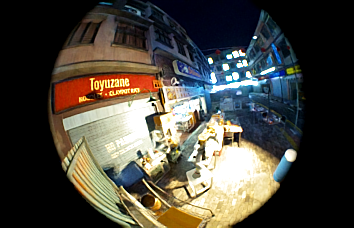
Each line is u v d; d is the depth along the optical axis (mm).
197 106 6648
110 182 541
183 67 4510
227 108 7241
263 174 647
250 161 1352
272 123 1434
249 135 2524
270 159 842
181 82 4479
